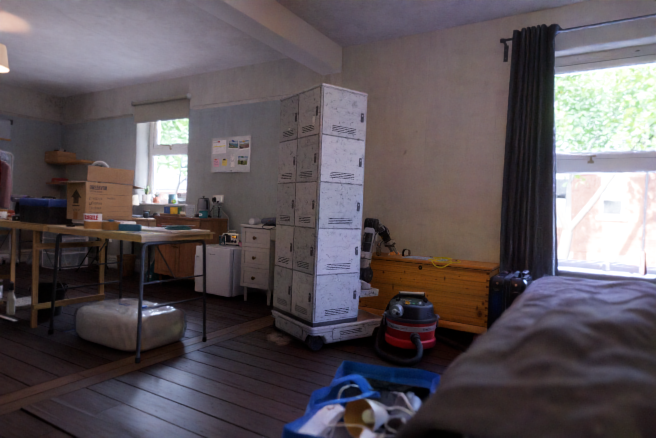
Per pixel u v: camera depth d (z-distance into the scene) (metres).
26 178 6.299
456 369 0.789
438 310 3.249
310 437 1.180
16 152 6.179
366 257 3.163
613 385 0.618
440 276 3.240
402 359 2.612
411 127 3.776
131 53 4.553
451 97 3.597
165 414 1.905
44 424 1.794
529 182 3.168
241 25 3.172
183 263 4.657
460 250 3.559
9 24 3.966
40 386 2.151
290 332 2.978
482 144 3.470
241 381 2.287
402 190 3.818
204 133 5.091
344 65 4.120
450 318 3.203
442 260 3.344
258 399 2.082
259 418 1.898
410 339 2.766
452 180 3.592
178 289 4.682
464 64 3.543
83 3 3.464
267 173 4.605
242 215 4.788
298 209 2.934
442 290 3.233
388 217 3.887
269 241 4.017
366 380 1.646
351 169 2.889
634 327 0.872
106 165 5.597
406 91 3.799
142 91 5.674
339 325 2.877
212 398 2.076
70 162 6.131
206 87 5.071
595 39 3.081
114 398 2.042
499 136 3.404
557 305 1.267
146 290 4.565
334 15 3.459
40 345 2.746
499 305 2.843
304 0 3.235
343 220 2.869
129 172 3.198
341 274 2.880
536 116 3.166
